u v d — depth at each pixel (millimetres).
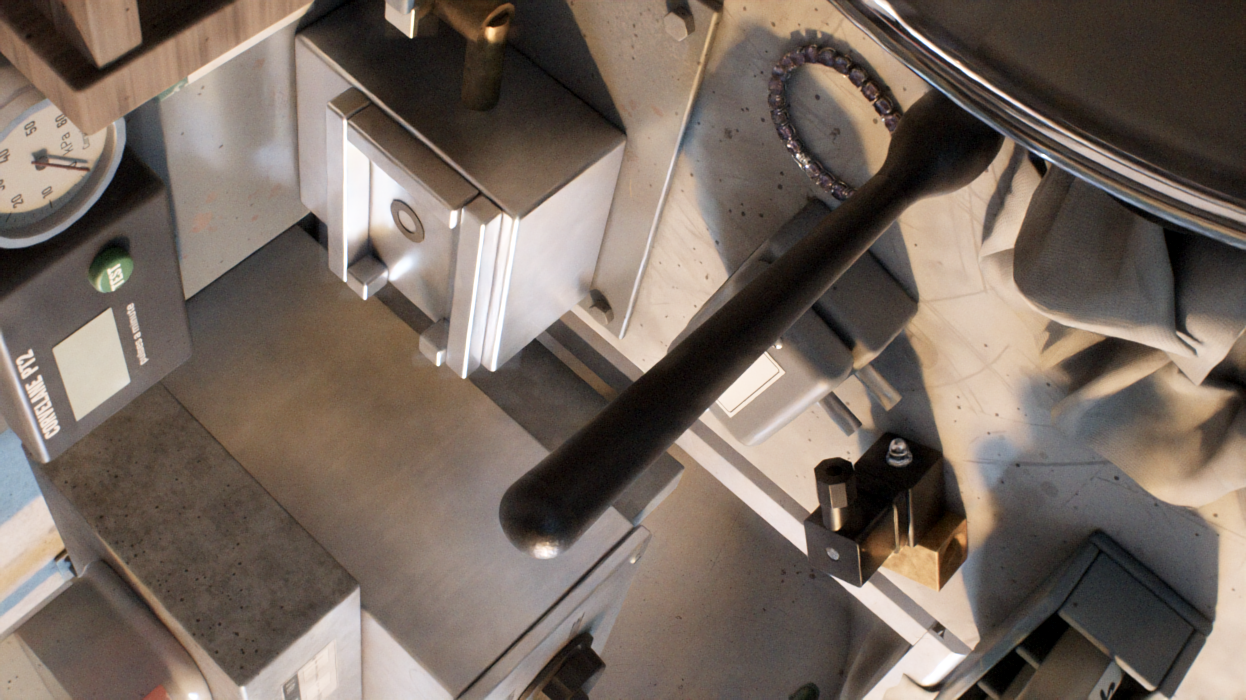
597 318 663
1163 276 370
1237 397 423
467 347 603
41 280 490
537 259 578
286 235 951
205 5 333
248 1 340
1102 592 500
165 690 766
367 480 857
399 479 861
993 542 569
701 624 1503
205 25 333
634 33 529
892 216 411
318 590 764
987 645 560
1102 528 516
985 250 462
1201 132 165
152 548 761
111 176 492
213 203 609
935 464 554
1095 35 177
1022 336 487
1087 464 501
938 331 517
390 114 556
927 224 488
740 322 372
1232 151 162
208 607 747
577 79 571
